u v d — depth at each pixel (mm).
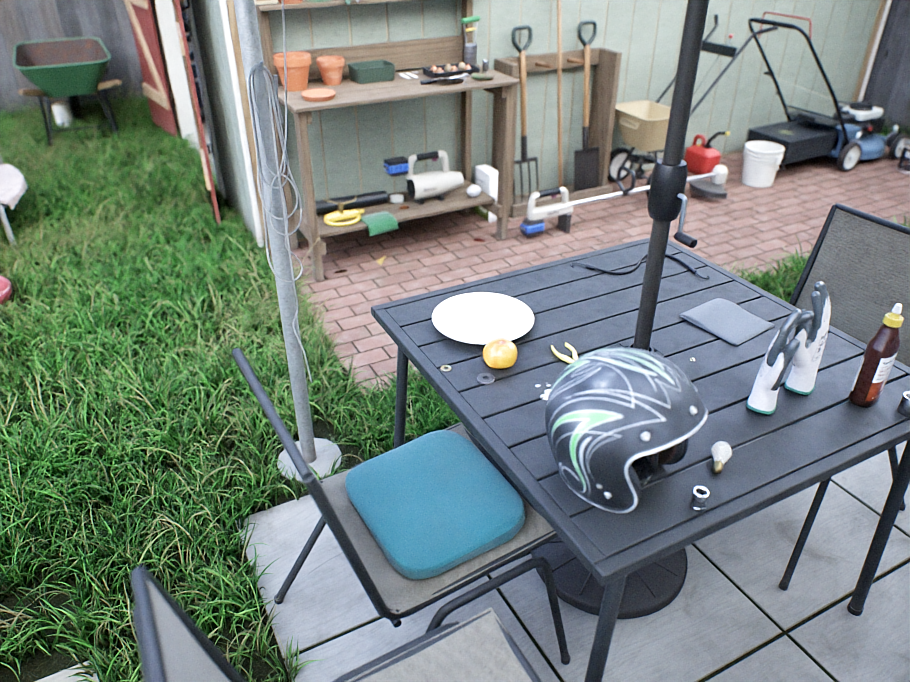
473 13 3816
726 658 1823
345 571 2058
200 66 4097
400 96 3281
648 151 4356
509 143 3713
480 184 4168
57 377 2789
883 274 2059
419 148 4045
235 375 2804
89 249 3739
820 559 2090
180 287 3405
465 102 3962
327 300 3417
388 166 3678
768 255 3819
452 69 3589
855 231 2112
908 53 5280
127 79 6258
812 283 2232
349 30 3562
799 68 5166
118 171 4740
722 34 4681
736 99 5017
